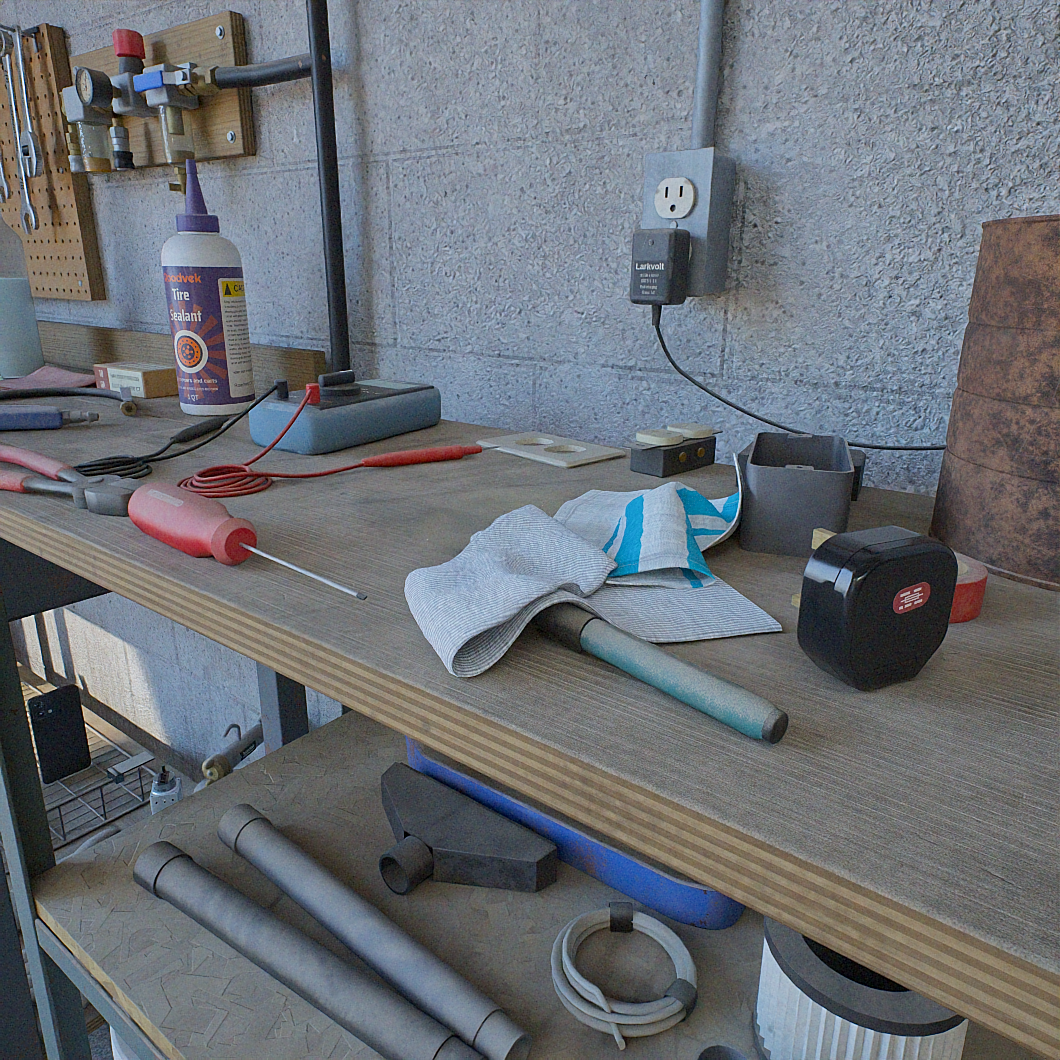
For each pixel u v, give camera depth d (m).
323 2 0.834
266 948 0.619
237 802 0.831
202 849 0.765
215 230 0.902
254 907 0.651
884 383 0.613
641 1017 0.578
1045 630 0.347
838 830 0.222
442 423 0.799
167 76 0.941
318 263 0.978
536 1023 0.592
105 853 0.760
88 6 1.147
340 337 0.931
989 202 0.547
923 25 0.548
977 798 0.236
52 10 1.206
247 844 0.731
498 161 0.782
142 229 1.200
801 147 0.611
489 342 0.842
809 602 0.291
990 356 0.403
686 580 0.386
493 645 0.311
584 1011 0.586
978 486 0.415
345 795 0.842
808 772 0.247
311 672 0.338
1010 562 0.403
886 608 0.283
